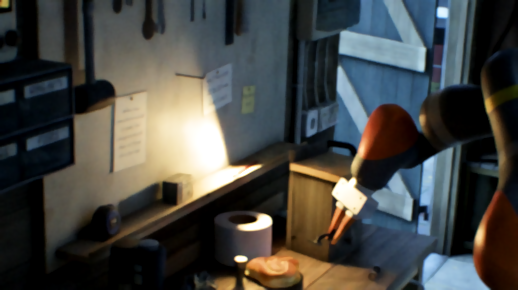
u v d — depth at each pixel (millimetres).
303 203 2701
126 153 2252
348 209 2485
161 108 2356
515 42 4967
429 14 4919
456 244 5414
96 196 2177
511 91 2064
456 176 5118
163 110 2366
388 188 5336
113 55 2143
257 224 2639
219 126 2634
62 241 2093
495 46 4979
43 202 2015
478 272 1935
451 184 5141
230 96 2657
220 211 2778
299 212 2717
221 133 2651
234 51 2637
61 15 1960
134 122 2259
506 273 1883
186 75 2377
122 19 2150
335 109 3286
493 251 1895
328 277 2597
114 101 2176
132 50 2205
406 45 5026
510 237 1891
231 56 2627
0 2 1679
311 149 2735
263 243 2638
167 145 2411
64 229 2092
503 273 1885
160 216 2266
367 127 2438
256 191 2967
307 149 2721
